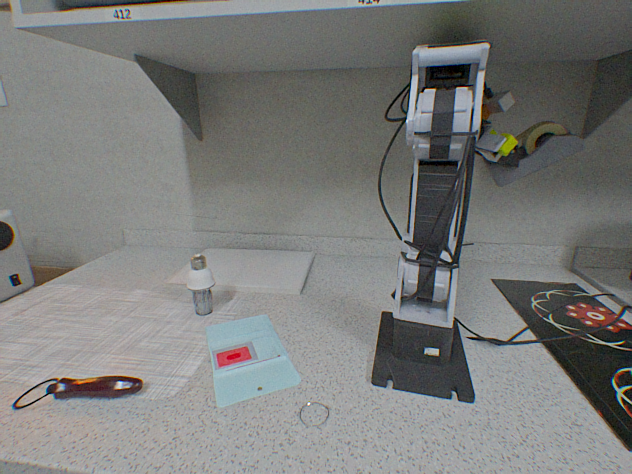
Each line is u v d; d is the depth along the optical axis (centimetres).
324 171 84.4
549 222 80.0
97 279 75.6
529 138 60.4
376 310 61.8
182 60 66.4
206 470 32.9
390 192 83.6
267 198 88.9
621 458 33.8
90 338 53.7
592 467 32.9
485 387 43.2
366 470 32.8
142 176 92.5
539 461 33.5
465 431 36.9
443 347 44.8
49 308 63.0
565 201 78.1
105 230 99.7
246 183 88.5
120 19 42.7
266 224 91.2
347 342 52.5
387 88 76.5
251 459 33.9
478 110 36.3
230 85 81.5
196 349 50.8
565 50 60.3
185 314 60.6
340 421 38.3
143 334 54.7
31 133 93.6
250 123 83.6
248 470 32.8
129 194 94.8
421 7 38.6
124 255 90.2
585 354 48.8
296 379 44.6
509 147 54.8
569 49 59.6
